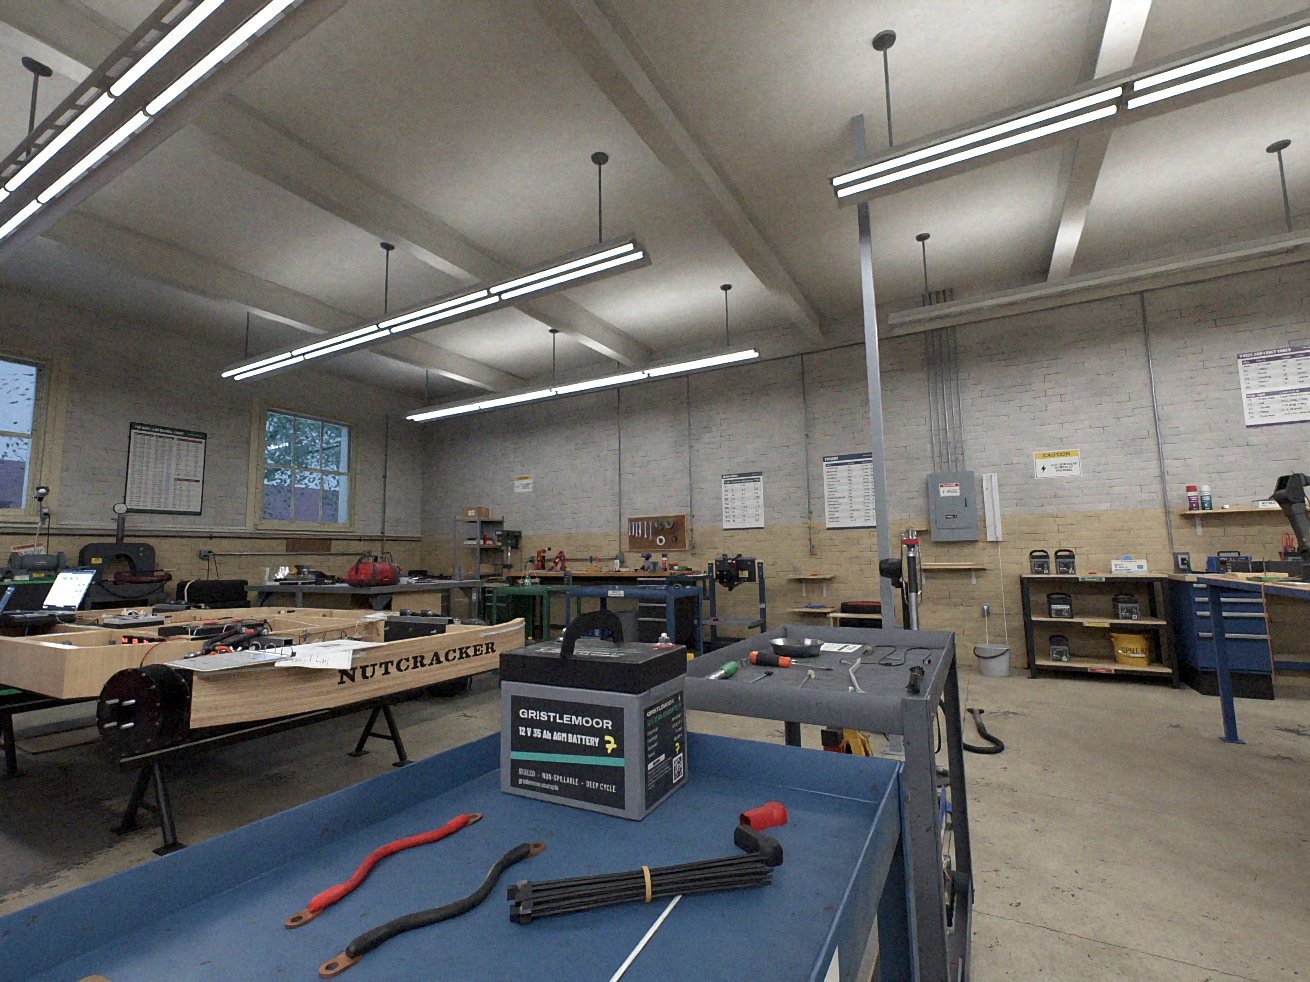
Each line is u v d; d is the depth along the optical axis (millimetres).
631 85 2939
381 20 2896
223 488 7078
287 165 3650
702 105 3476
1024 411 5567
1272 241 3855
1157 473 5052
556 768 671
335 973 399
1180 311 5072
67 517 5860
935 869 894
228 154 3384
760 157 3939
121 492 6239
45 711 4445
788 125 3651
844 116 3585
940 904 888
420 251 4476
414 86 3301
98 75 2314
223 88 2364
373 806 627
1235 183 4326
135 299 5877
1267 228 4847
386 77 3236
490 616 7867
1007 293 4570
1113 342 5280
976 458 5728
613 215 4575
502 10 2854
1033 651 4953
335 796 592
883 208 4549
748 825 609
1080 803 2504
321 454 8274
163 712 1884
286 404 7779
